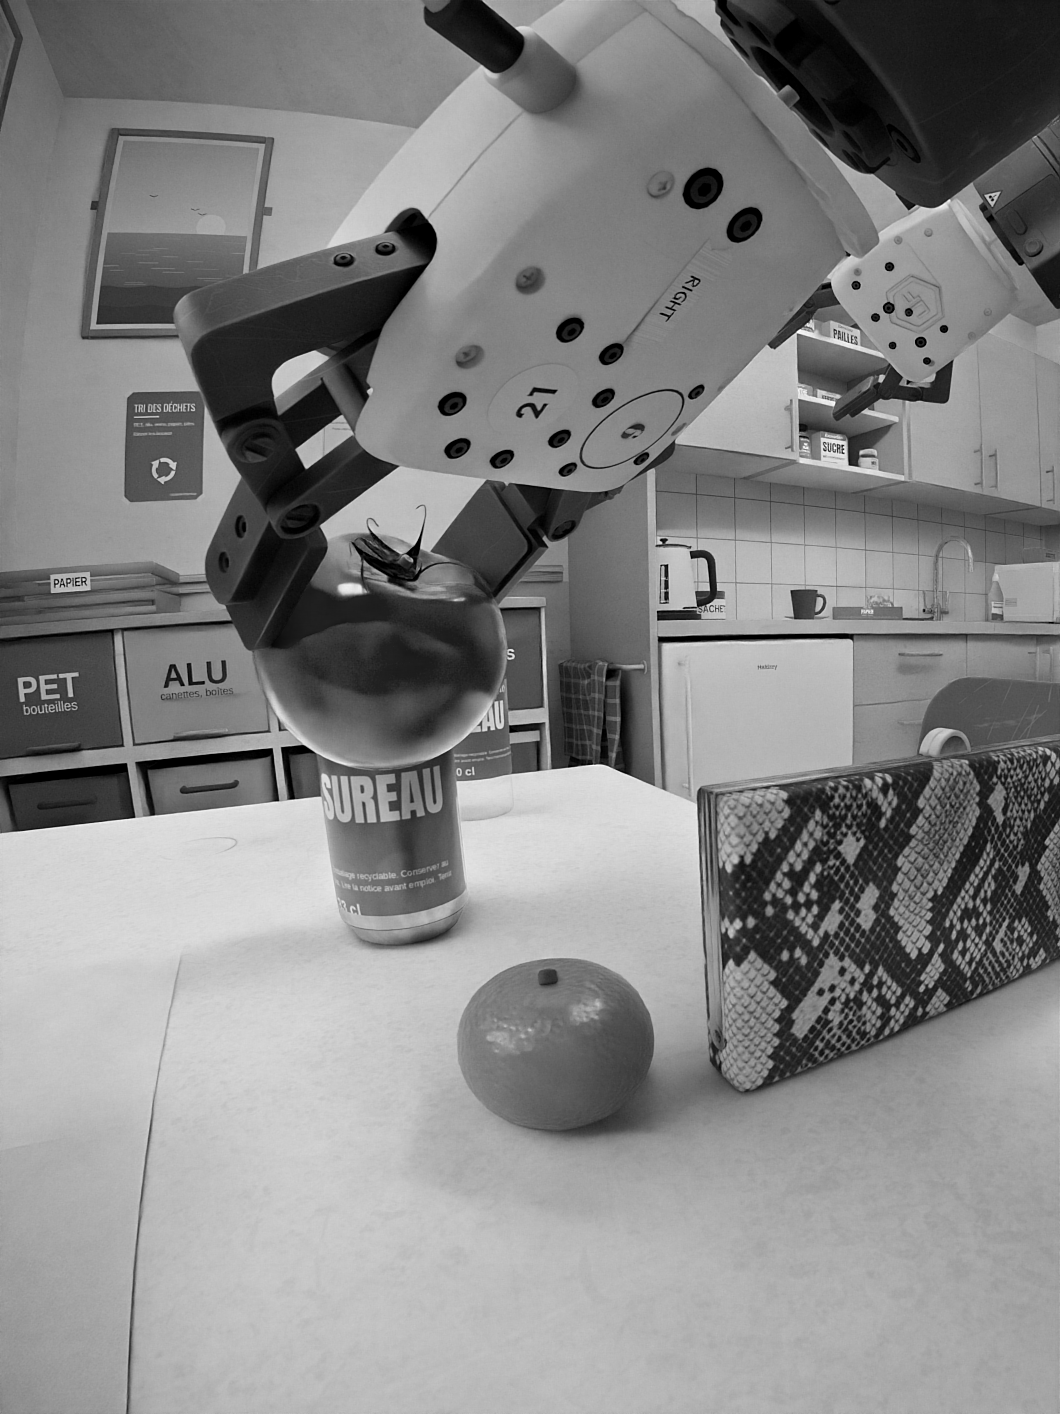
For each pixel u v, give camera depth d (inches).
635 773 70.59
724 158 4.01
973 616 122.55
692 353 5.96
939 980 9.56
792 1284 5.28
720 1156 7.02
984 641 91.35
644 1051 7.53
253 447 4.32
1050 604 111.70
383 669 6.36
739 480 93.71
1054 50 3.55
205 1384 3.58
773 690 72.83
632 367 5.62
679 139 3.73
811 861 8.04
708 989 8.41
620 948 12.34
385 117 60.46
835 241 5.58
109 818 48.59
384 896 11.63
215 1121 6.75
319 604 6.21
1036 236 14.05
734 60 3.55
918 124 3.90
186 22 39.12
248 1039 8.58
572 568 81.60
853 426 96.46
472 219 3.88
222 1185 5.77
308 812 21.74
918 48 3.44
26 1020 7.92
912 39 3.39
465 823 20.66
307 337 3.96
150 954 10.78
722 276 5.12
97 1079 6.99
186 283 54.28
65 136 43.30
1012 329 121.74
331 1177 6.20
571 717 78.53
